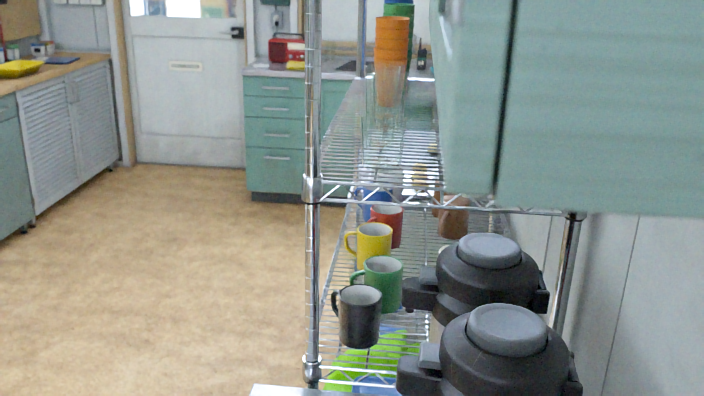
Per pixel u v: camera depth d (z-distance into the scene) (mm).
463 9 224
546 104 230
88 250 3576
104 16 4563
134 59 4724
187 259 3506
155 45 4669
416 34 4426
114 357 2657
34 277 3271
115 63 4630
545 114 232
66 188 4098
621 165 235
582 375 1015
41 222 3915
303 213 4155
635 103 227
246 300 3118
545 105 230
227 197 4384
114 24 4526
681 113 226
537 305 872
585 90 227
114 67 4642
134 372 2568
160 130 4909
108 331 2835
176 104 4818
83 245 3633
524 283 842
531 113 232
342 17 4436
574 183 240
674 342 683
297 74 3905
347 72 3939
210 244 3690
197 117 4839
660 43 218
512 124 234
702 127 227
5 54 4121
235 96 4747
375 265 1338
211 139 4879
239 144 4870
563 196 242
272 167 4163
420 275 904
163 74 4743
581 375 1020
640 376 772
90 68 4305
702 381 614
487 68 230
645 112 227
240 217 4068
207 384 2511
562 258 1021
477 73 231
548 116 232
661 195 238
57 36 4653
